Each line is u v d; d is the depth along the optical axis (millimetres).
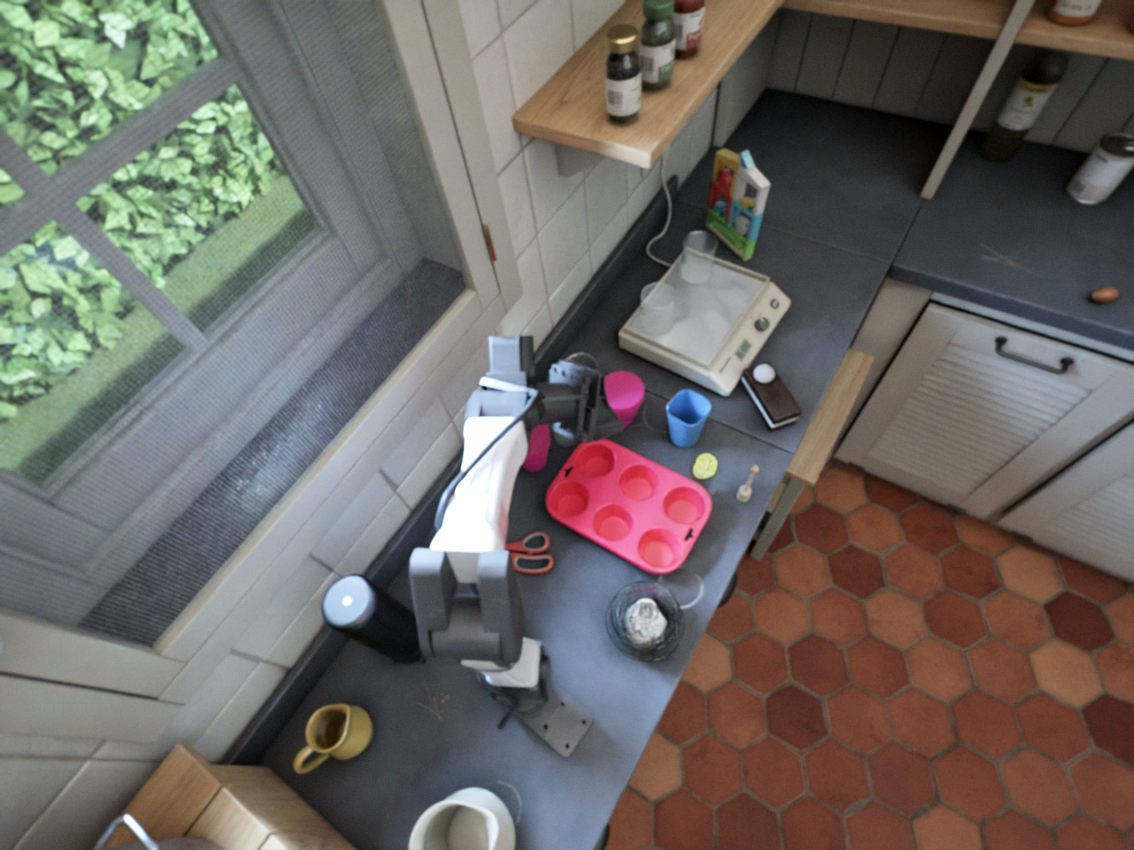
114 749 672
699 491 980
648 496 1029
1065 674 1559
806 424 1061
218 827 664
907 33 1305
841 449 1804
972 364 1321
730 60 799
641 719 861
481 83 711
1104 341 1104
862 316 1161
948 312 1254
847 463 1920
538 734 859
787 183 1373
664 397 1128
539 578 984
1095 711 1510
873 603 1706
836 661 1644
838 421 1342
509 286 930
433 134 658
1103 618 1612
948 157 1204
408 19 567
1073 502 1465
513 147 817
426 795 848
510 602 532
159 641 653
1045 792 1443
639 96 719
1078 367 1184
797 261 1252
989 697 1555
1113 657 1564
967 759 1496
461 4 635
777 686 1633
